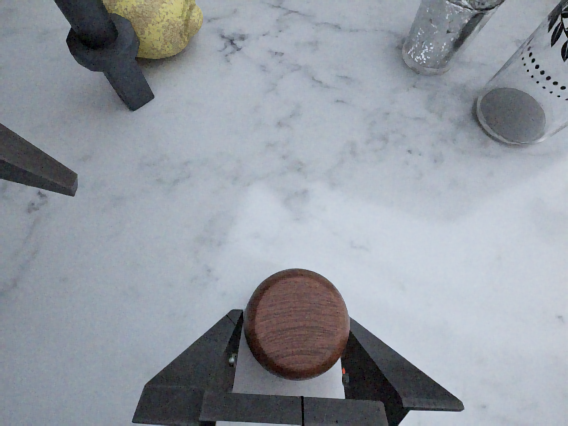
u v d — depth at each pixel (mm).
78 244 214
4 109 250
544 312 209
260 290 124
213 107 258
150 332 196
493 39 297
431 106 266
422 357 197
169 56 260
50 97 256
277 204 230
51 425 177
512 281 216
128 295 203
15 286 203
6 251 211
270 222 225
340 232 224
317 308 119
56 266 208
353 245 221
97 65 199
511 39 298
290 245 219
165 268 210
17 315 197
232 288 207
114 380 186
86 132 246
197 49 280
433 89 273
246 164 241
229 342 135
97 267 209
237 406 85
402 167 244
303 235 222
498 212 234
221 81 268
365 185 238
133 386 185
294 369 112
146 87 244
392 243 222
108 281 206
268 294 121
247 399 87
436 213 232
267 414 84
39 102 254
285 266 214
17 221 218
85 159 237
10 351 190
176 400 89
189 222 222
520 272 218
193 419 86
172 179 234
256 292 125
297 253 217
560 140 259
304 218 227
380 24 299
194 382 95
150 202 227
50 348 191
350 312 205
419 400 94
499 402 189
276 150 246
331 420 84
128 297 203
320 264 215
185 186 232
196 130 250
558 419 187
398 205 233
